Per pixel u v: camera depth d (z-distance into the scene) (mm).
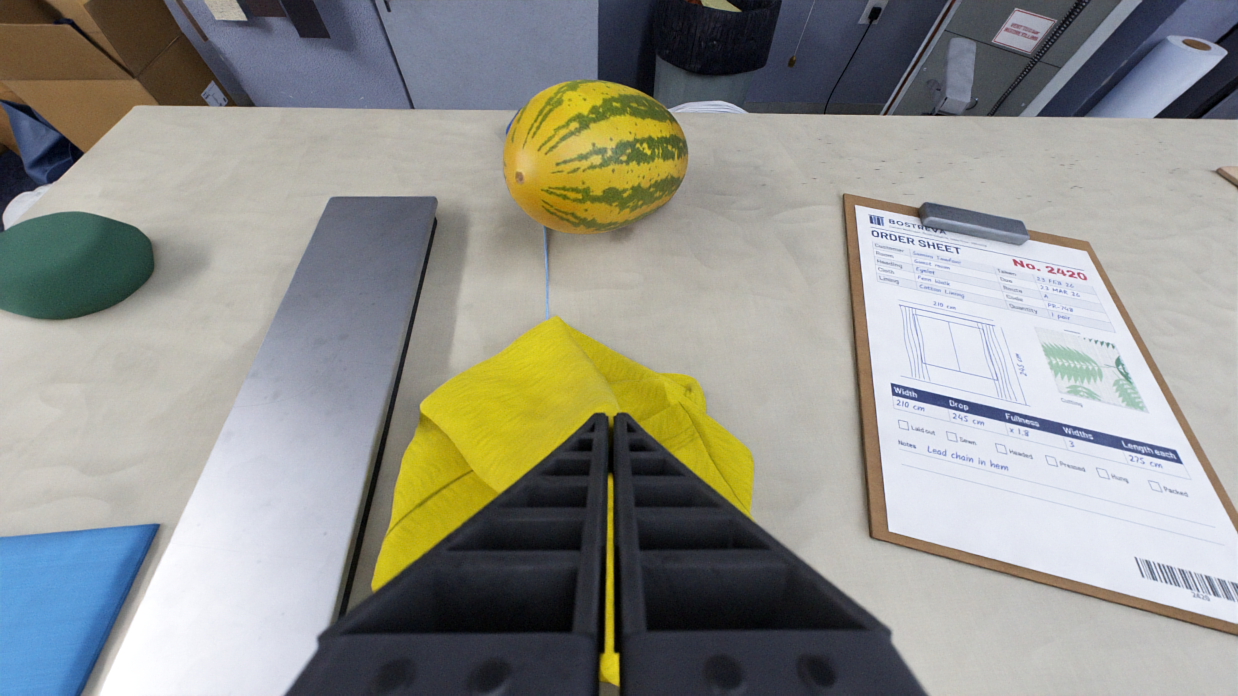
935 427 265
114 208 336
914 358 293
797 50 1798
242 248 321
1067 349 305
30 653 183
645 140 256
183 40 1305
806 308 321
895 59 1863
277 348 253
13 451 231
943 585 221
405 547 194
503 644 52
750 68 1425
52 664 182
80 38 1033
